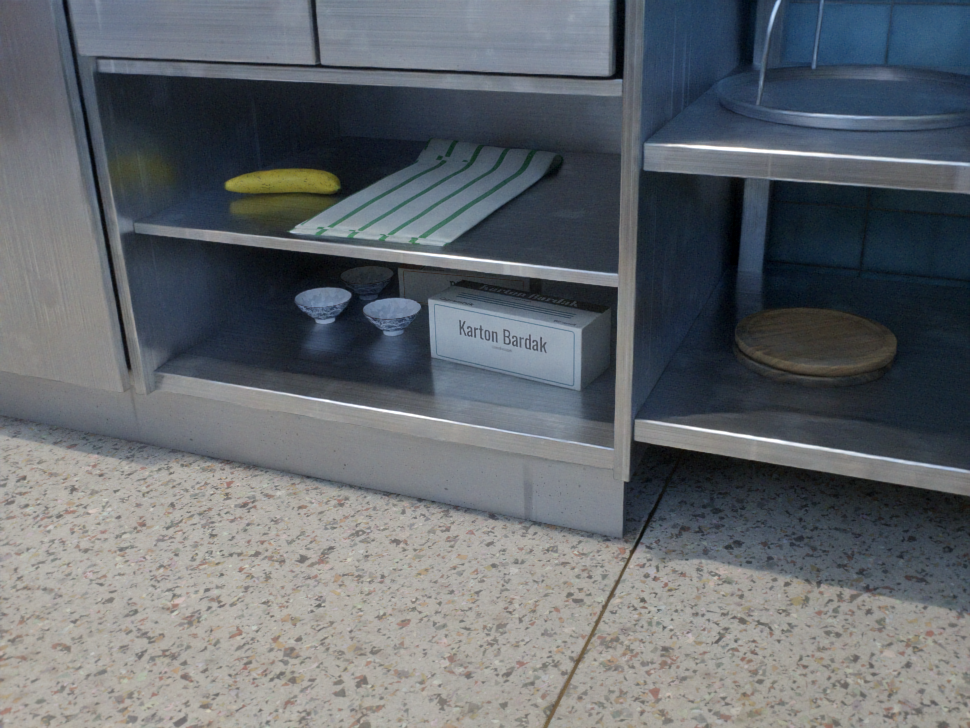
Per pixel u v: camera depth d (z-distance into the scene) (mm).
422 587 1284
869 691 1101
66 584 1307
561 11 1055
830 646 1167
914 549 1330
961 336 1431
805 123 1149
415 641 1192
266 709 1099
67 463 1586
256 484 1516
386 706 1099
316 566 1329
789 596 1250
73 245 1424
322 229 1372
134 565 1341
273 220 1426
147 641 1204
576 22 1053
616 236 1324
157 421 1607
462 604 1251
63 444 1641
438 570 1315
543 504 1394
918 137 1096
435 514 1432
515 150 1654
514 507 1414
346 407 1406
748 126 1165
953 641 1169
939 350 1391
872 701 1088
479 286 1540
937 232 1614
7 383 1704
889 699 1090
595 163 1670
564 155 1724
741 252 1679
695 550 1340
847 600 1240
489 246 1301
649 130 1128
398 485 1476
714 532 1376
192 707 1105
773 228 1706
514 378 1464
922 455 1142
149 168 1453
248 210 1474
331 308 1628
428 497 1464
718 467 1527
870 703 1085
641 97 1081
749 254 1676
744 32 1573
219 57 1225
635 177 1114
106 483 1529
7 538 1404
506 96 1761
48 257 1450
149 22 1243
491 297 1497
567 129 1742
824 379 1292
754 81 1384
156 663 1169
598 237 1323
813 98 1287
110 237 1423
